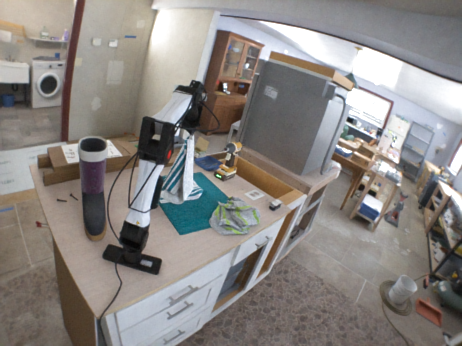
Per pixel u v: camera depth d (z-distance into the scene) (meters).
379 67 4.009
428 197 4.478
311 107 1.649
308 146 1.717
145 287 0.691
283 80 1.740
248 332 1.513
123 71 3.415
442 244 2.781
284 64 1.723
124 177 1.203
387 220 3.644
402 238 3.257
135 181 1.201
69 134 3.190
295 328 1.608
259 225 1.158
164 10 3.119
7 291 1.159
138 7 2.982
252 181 1.863
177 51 3.069
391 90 6.730
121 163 1.242
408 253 2.893
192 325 1.191
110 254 0.746
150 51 3.448
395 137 4.999
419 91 4.127
